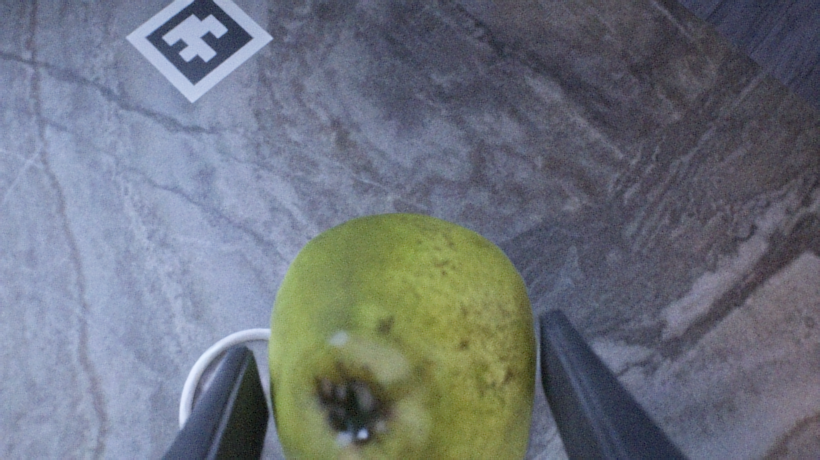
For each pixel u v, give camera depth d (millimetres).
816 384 468
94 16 529
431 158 506
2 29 520
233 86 516
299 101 515
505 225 492
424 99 523
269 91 516
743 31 1588
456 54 538
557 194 503
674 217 503
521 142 516
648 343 470
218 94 513
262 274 468
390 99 521
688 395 459
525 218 495
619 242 494
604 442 85
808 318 484
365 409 97
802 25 1608
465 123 518
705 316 479
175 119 503
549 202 501
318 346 99
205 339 451
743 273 492
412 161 504
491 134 516
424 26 545
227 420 99
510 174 506
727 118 536
